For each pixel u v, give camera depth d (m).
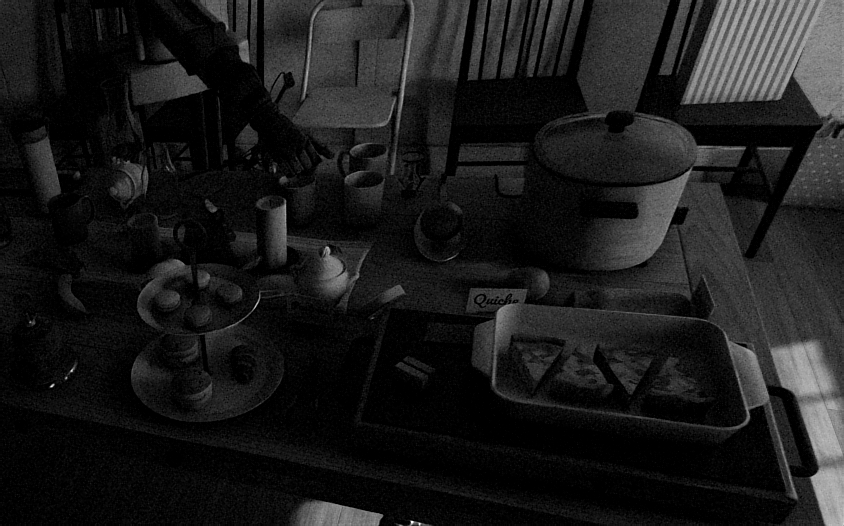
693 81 2.187
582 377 0.925
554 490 0.915
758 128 2.066
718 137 2.139
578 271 1.242
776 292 2.167
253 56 3.067
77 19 1.915
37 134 1.625
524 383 0.970
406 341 1.089
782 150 2.507
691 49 2.211
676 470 0.832
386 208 1.519
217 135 2.234
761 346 1.037
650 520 0.859
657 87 2.357
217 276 1.154
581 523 0.880
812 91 2.376
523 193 1.289
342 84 2.991
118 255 1.569
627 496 0.872
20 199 1.888
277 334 1.260
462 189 1.522
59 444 2.225
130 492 2.022
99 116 2.052
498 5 2.578
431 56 2.781
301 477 1.046
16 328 1.243
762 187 2.589
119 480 2.065
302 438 1.061
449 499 0.948
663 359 0.959
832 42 2.275
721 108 2.174
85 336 1.360
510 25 2.604
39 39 3.438
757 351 1.031
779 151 2.513
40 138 1.634
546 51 2.603
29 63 3.551
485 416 0.947
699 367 0.934
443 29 2.702
